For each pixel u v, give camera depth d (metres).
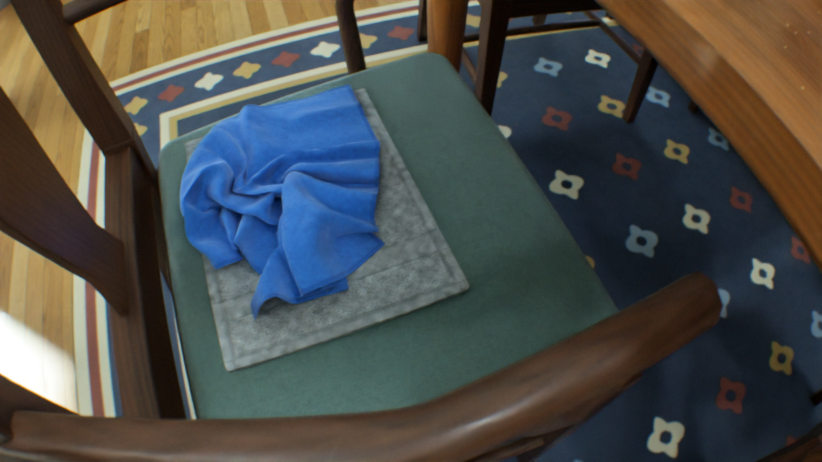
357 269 0.456
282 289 0.429
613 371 0.219
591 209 1.091
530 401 0.208
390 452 0.192
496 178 0.522
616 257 1.022
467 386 0.217
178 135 1.212
